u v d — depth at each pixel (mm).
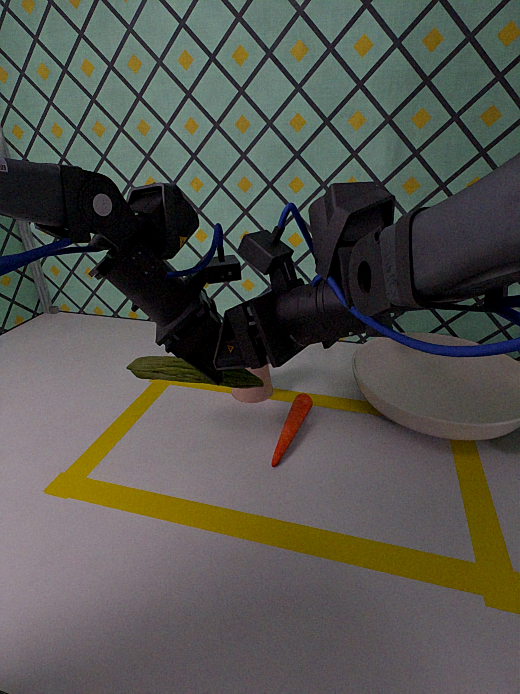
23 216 337
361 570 429
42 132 878
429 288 215
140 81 773
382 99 679
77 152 876
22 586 421
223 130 772
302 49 678
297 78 699
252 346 407
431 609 392
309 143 741
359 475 550
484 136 663
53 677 349
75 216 366
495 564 432
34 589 418
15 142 907
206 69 732
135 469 569
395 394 694
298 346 419
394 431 630
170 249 467
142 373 550
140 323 1025
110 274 442
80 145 867
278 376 783
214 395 729
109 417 677
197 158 810
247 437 625
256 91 726
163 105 781
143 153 836
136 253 440
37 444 620
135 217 416
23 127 885
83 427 655
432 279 208
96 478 555
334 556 444
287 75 701
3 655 365
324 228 365
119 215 401
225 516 494
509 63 613
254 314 389
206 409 692
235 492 528
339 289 348
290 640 371
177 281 474
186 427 649
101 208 383
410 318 839
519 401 639
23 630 383
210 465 572
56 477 558
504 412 634
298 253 842
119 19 734
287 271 406
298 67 691
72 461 586
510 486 527
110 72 781
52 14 762
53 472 567
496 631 374
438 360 773
